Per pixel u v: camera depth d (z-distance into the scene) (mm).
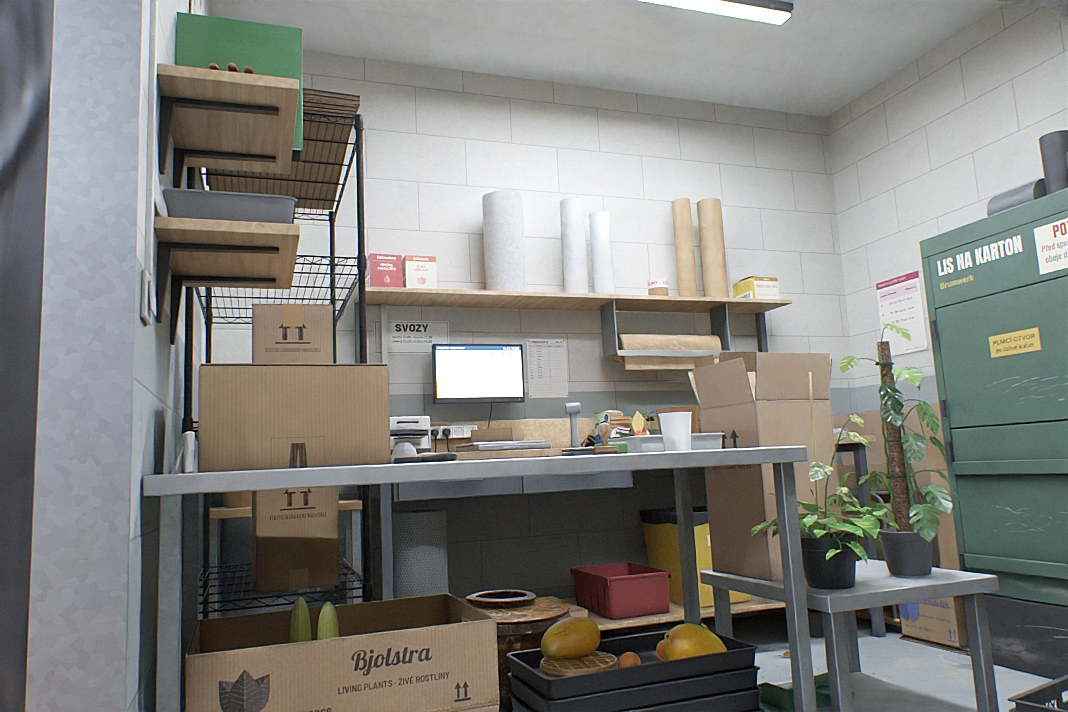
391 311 3686
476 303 3718
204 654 1342
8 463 1197
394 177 3791
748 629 3769
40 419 1144
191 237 1483
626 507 3936
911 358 4143
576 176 4126
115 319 1197
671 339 3896
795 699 1686
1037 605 2788
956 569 3451
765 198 4518
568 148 4135
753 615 4083
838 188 4665
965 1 3598
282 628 1734
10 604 1170
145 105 1341
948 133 3923
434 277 3506
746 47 3908
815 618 3945
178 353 1913
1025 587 2832
